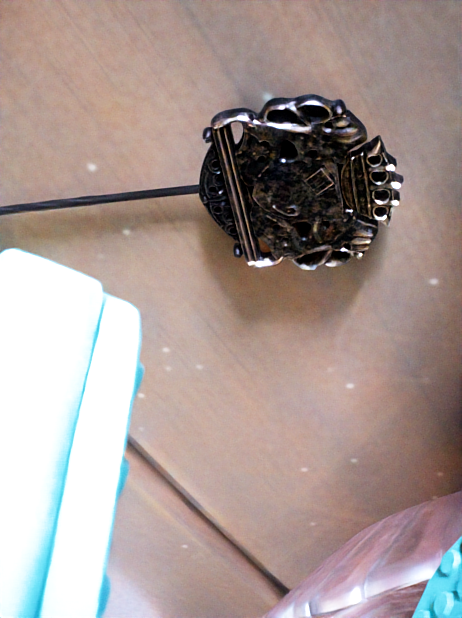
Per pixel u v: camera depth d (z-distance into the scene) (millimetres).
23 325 53
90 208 134
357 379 155
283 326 148
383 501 183
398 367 152
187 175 127
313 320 146
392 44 108
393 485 178
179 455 178
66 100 120
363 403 160
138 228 136
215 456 177
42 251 142
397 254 133
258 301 144
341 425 165
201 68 114
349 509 186
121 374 54
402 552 197
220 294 144
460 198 124
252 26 109
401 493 180
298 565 206
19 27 112
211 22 109
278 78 114
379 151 114
